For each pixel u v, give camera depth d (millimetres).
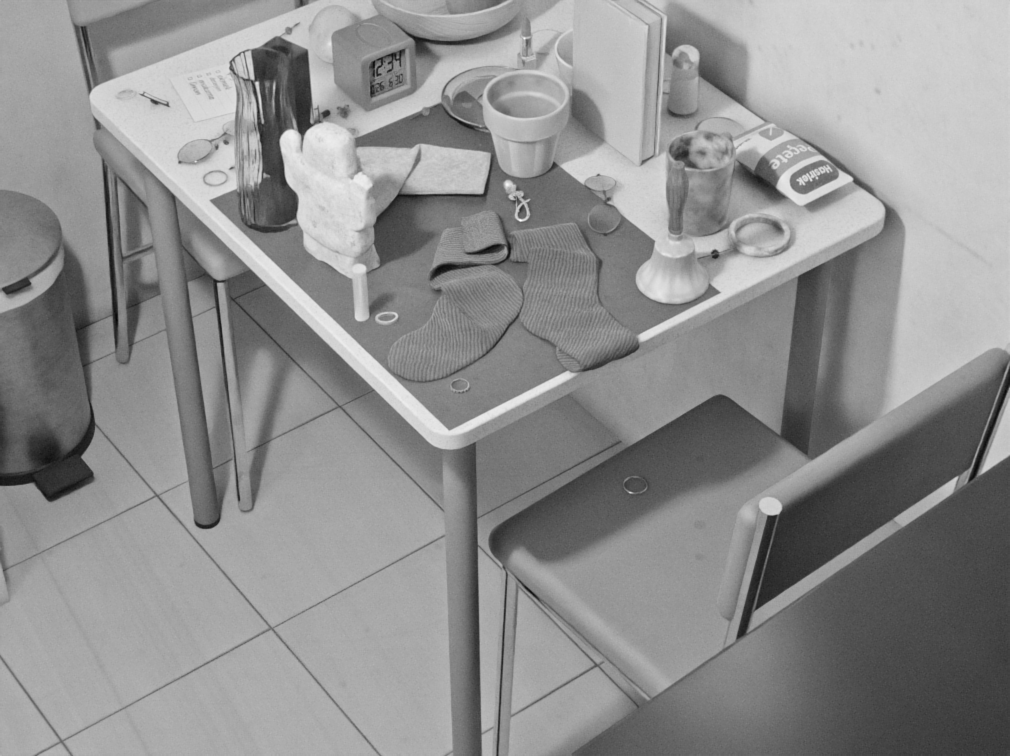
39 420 3150
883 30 2372
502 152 2487
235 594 3039
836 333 2677
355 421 3309
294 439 3277
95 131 3063
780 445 2545
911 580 1785
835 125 2510
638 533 2440
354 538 3117
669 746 1658
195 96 2643
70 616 3014
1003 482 1870
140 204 3415
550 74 2494
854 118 2475
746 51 2595
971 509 1846
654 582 2383
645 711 1684
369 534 3123
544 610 3007
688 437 2558
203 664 2945
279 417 3316
